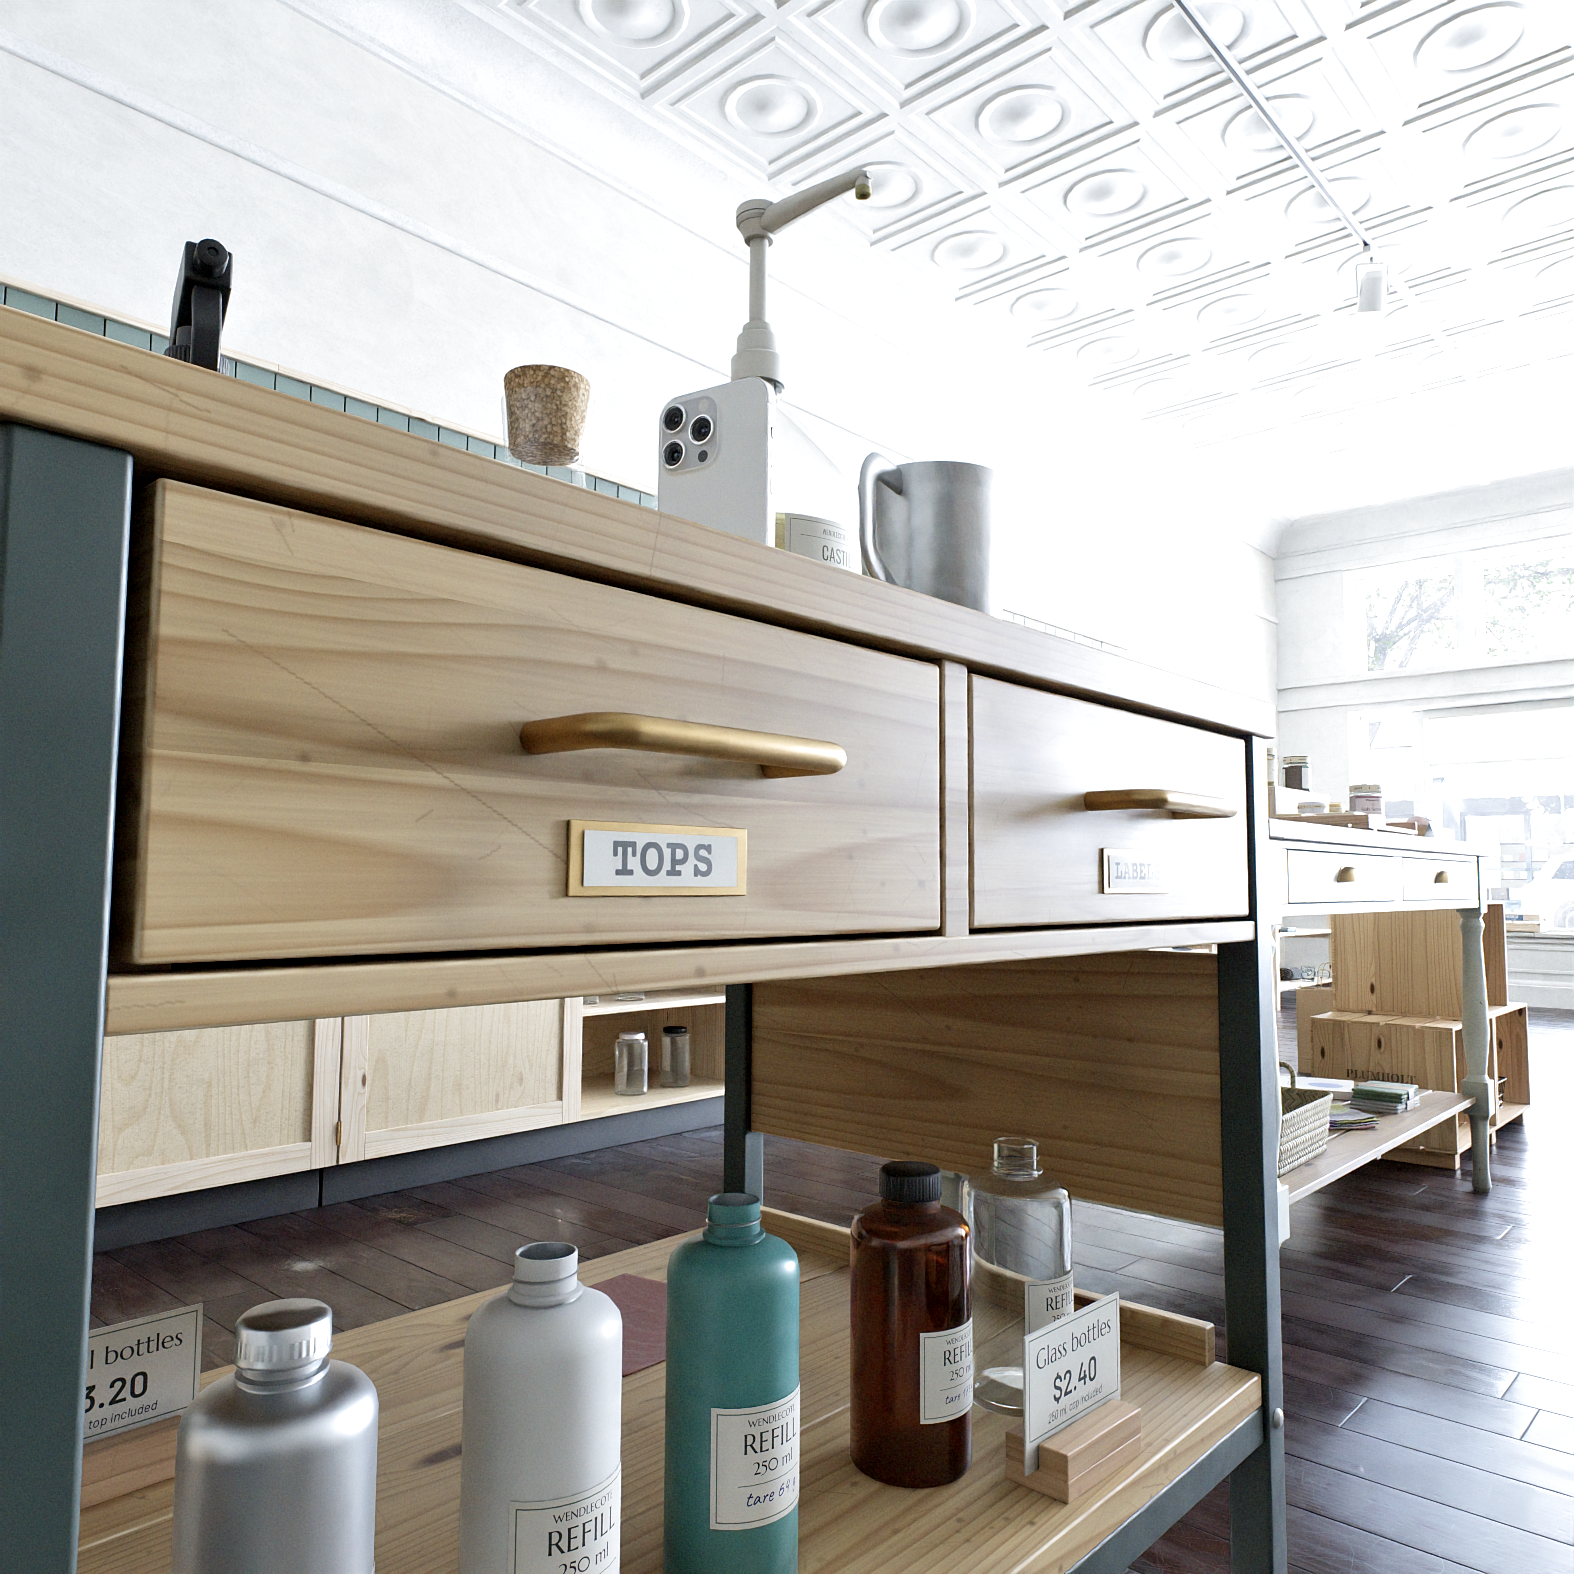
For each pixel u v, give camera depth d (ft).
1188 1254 7.731
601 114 12.705
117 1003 0.805
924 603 1.508
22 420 0.773
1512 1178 9.806
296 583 0.916
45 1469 0.758
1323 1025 10.790
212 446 0.856
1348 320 17.530
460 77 11.677
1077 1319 1.902
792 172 13.923
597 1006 10.725
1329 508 26.196
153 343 9.419
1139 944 1.939
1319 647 27.279
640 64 12.142
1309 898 6.573
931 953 1.508
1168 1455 1.940
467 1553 1.300
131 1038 7.627
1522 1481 4.806
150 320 9.526
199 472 0.870
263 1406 1.093
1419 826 8.934
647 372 13.501
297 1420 1.083
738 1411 1.501
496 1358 1.293
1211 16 11.401
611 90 12.474
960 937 1.559
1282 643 27.855
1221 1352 6.113
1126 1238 8.072
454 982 0.998
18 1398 0.749
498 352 12.002
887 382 16.925
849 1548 1.643
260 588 0.895
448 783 1.006
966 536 1.811
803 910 1.335
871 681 1.448
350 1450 1.107
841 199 14.516
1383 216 14.773
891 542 1.831
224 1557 1.050
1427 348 18.416
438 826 0.997
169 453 0.835
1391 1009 11.013
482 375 11.846
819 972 1.345
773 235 3.045
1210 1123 2.370
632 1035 11.226
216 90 10.009
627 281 13.342
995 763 1.647
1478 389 19.685
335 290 10.721
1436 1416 5.392
